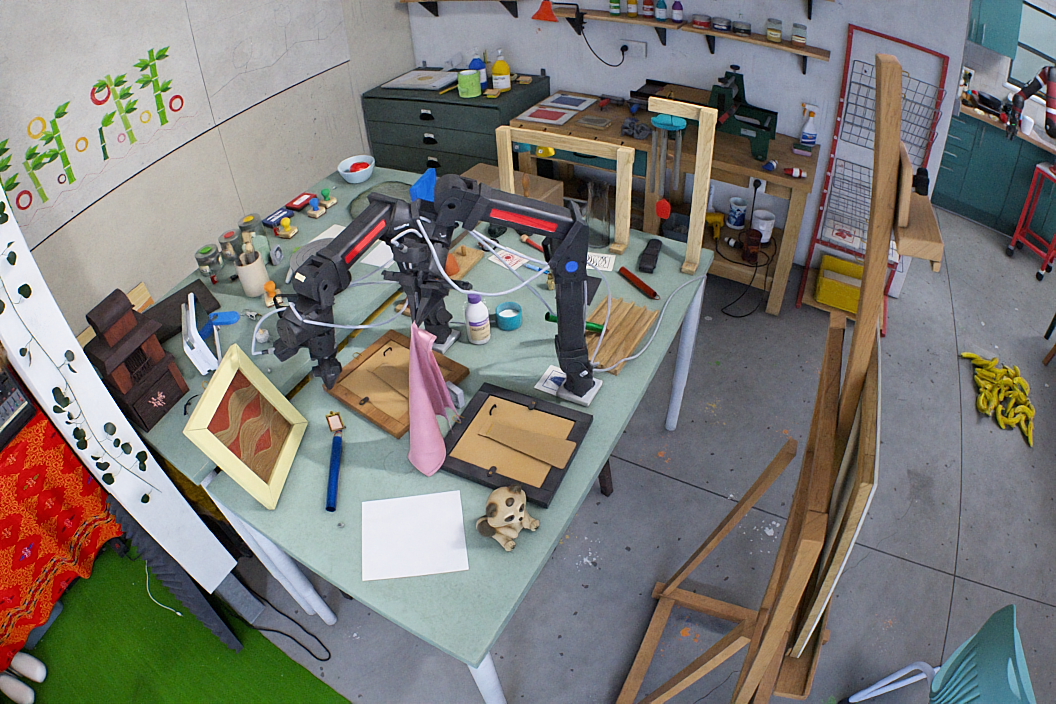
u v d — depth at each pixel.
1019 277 2.953
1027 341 2.500
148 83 2.012
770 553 1.873
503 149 1.790
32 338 0.876
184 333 1.349
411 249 0.953
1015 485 1.862
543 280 1.710
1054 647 1.274
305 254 1.638
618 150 1.592
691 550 1.925
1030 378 2.294
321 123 3.054
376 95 3.150
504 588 1.040
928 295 2.846
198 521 1.430
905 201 0.471
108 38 1.730
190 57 2.146
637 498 2.104
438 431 1.194
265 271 1.676
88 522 1.790
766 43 2.234
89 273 2.094
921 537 1.801
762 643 0.788
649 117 2.807
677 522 2.013
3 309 0.784
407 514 1.169
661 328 1.529
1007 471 1.924
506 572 1.064
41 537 1.571
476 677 1.096
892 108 0.432
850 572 1.762
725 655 0.862
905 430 2.183
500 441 1.266
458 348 1.522
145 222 2.289
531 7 2.897
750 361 2.567
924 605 1.597
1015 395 2.106
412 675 1.661
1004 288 2.869
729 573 1.840
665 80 2.824
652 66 2.806
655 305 1.599
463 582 1.053
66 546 1.661
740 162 2.398
